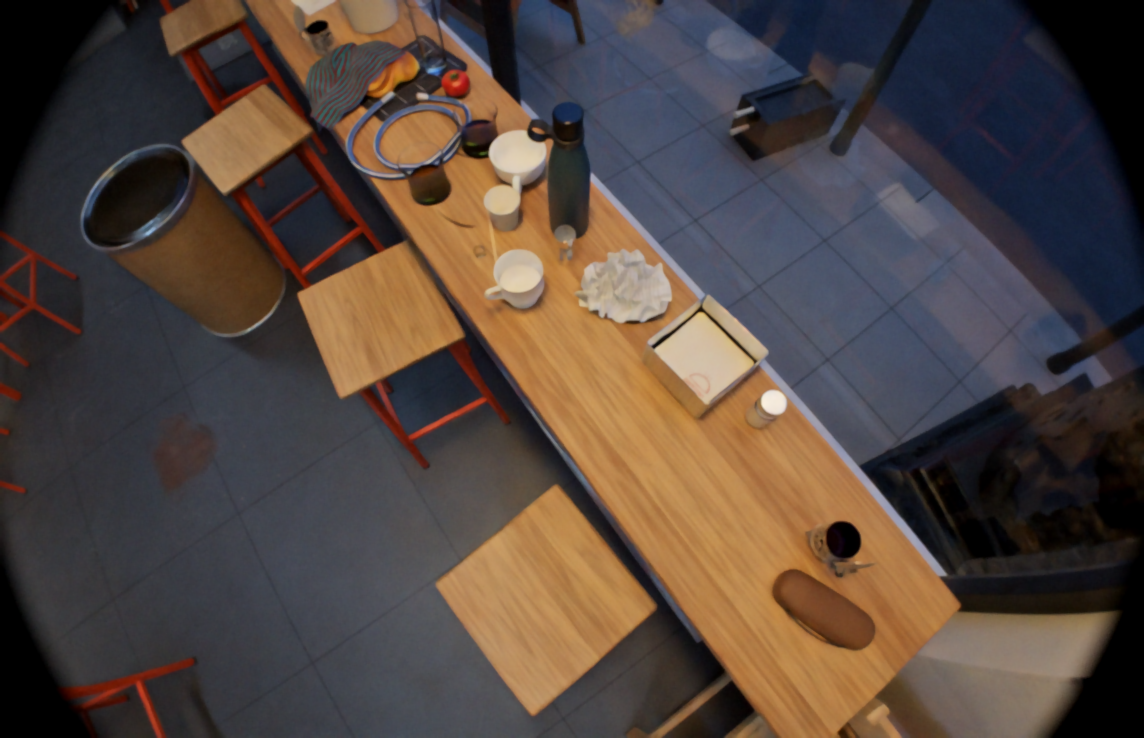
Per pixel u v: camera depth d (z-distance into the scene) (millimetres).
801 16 2871
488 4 1202
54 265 2005
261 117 1456
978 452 1430
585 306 896
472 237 947
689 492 786
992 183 2439
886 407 1913
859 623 683
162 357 2005
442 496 1812
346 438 1885
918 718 1108
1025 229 2341
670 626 1662
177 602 1678
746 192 2259
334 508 1798
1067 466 1409
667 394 841
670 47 2594
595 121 2406
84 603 1662
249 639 1642
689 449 809
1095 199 2434
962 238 2186
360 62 1048
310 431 1895
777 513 774
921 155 2492
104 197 1492
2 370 1994
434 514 1791
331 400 1936
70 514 1777
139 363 1996
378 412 1362
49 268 2178
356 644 1644
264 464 1852
